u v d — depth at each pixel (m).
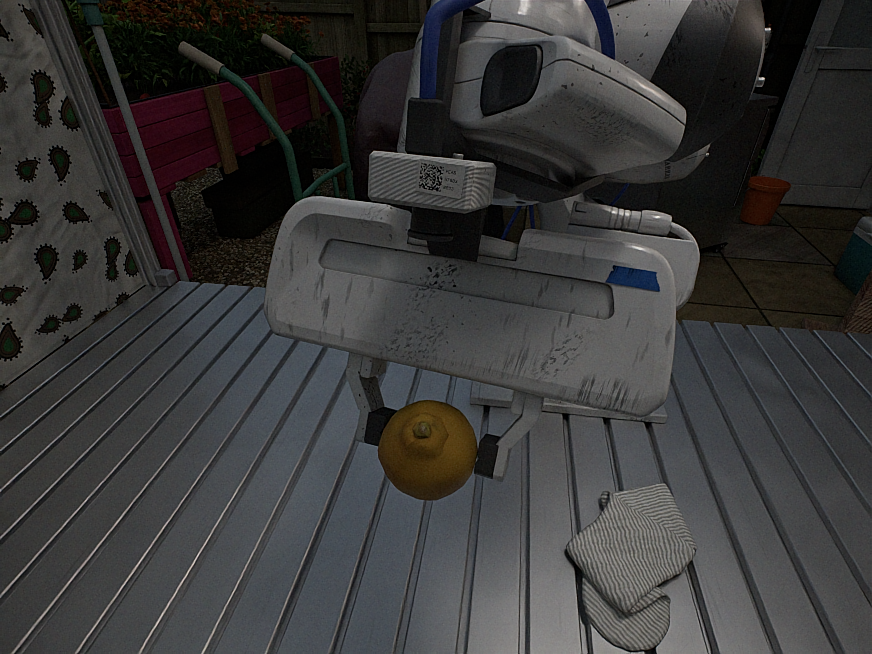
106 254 0.893
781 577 0.486
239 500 0.561
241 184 2.769
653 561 0.483
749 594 0.473
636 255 0.200
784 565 0.496
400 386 0.729
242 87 1.268
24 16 0.712
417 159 0.151
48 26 0.738
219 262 2.554
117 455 0.617
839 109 3.252
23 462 0.607
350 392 0.718
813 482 0.583
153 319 0.884
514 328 0.214
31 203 0.746
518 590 0.475
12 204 0.717
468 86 0.184
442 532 0.527
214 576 0.486
